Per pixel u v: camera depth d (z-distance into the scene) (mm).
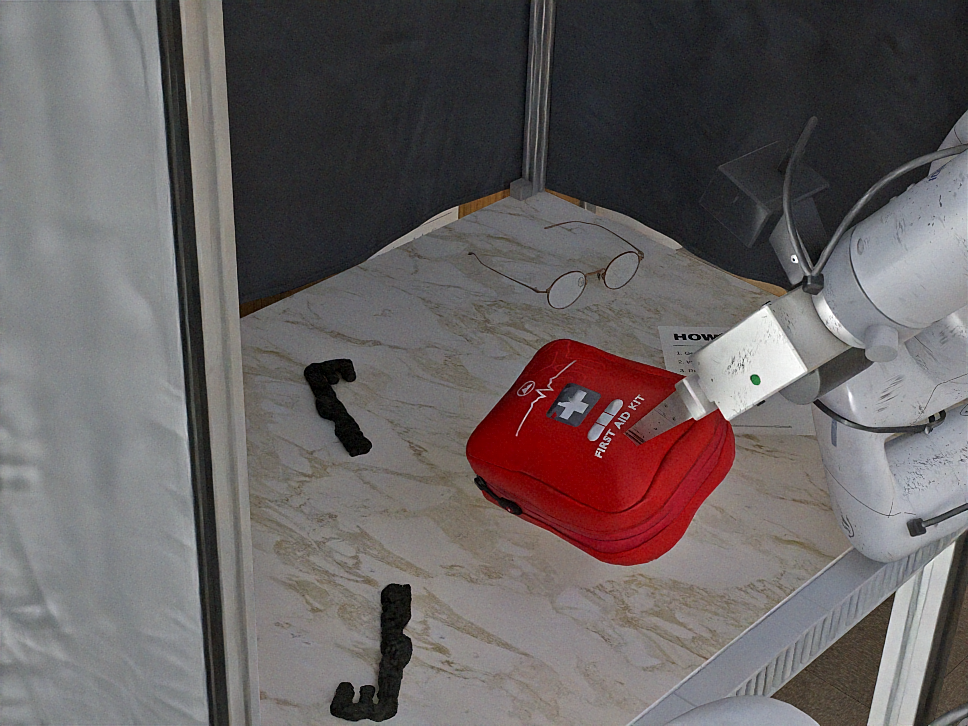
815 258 1038
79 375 788
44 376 817
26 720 994
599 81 1773
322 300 1657
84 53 669
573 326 1632
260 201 1600
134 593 824
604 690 1210
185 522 764
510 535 1356
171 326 707
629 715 1190
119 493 795
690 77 1685
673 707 1202
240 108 1538
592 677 1221
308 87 1575
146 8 631
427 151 1758
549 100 1811
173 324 706
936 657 1673
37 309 794
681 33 1673
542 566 1325
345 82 1602
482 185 1846
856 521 1268
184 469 747
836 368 1044
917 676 1677
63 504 860
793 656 1289
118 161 684
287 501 1384
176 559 783
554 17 1760
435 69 1717
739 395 1039
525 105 1816
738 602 1296
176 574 789
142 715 873
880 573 1348
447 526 1363
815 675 2553
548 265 1732
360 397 1516
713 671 1235
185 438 736
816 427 1261
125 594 835
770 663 1255
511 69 1796
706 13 1636
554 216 1823
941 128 1507
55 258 760
